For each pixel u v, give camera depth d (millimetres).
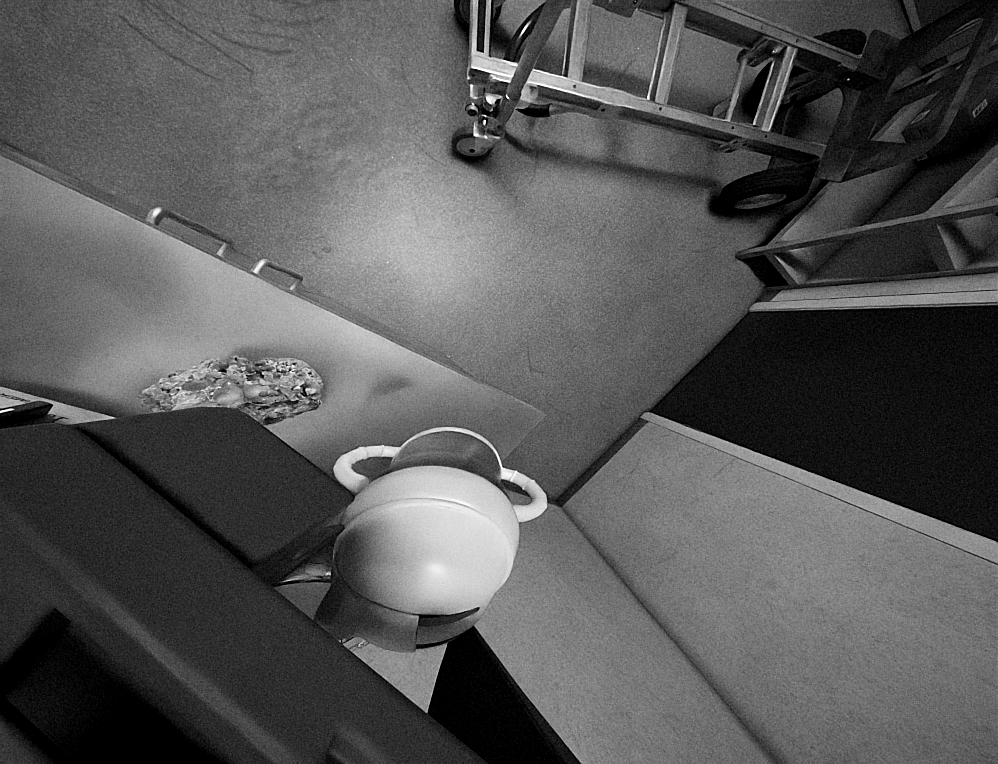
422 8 779
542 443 1410
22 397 196
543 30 514
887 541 711
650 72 958
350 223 912
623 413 1465
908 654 607
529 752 61
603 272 1170
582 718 526
